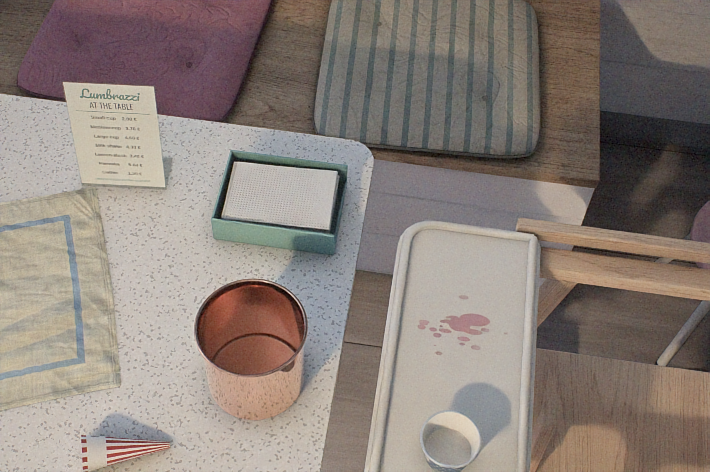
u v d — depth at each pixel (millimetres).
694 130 2235
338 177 1209
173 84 1677
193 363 1096
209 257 1176
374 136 1643
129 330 1117
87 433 1045
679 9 1970
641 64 2100
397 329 1088
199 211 1214
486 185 1708
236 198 1181
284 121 1692
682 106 2180
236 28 1756
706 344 1985
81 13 1766
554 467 1229
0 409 1056
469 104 1671
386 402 1037
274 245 1180
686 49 2049
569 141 1685
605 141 2283
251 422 1058
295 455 1038
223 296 1030
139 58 1707
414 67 1714
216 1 1812
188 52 1728
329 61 1727
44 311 1126
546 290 1215
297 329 1054
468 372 1066
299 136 1287
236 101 1697
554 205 1725
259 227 1155
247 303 1061
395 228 1847
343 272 1169
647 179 2222
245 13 1780
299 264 1174
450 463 998
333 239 1153
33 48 1724
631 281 1160
